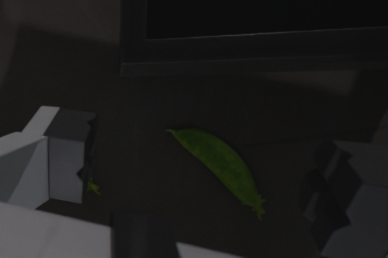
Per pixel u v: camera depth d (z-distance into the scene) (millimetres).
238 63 149
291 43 126
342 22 220
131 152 281
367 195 55
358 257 61
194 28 245
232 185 258
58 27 284
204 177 268
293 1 226
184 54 136
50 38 287
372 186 54
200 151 261
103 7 272
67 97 290
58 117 80
